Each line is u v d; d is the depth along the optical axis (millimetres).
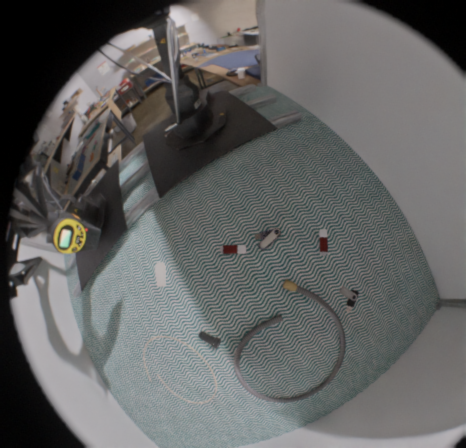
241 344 344
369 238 391
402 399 200
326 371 344
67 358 189
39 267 191
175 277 379
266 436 306
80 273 343
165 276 378
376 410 227
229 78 653
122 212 370
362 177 417
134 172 397
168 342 355
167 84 211
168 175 382
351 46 130
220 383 340
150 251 389
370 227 395
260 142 433
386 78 152
